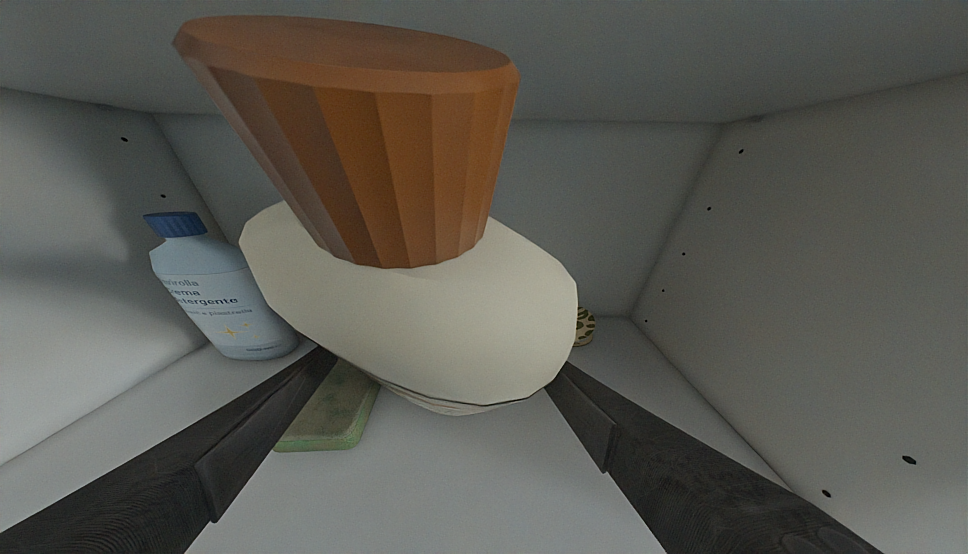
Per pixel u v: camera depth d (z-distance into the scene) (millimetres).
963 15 81
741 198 233
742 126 236
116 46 115
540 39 101
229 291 241
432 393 53
